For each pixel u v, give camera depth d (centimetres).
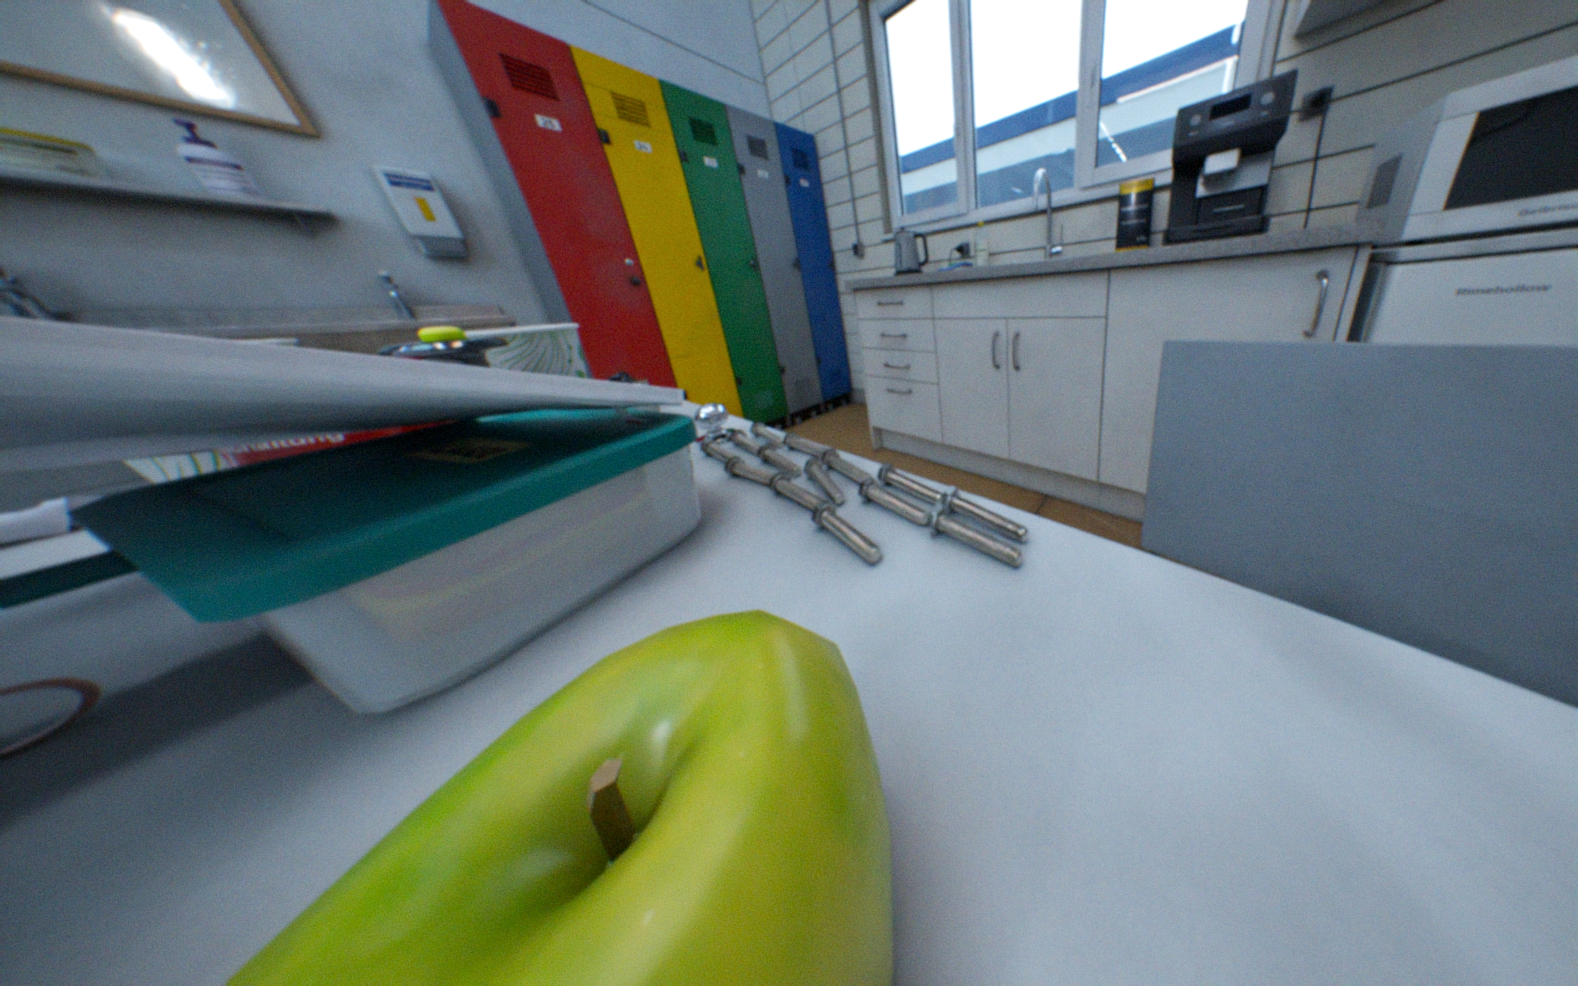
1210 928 7.8
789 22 239.0
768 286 233.1
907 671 12.8
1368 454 26.8
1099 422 127.8
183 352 9.6
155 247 131.0
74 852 11.9
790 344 249.8
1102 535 129.4
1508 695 11.6
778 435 35.3
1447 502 25.1
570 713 5.8
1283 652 12.7
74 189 123.3
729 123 206.7
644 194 178.8
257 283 140.4
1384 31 109.8
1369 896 8.2
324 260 147.7
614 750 5.7
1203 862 8.6
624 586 18.0
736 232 214.3
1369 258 90.2
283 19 141.8
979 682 12.3
